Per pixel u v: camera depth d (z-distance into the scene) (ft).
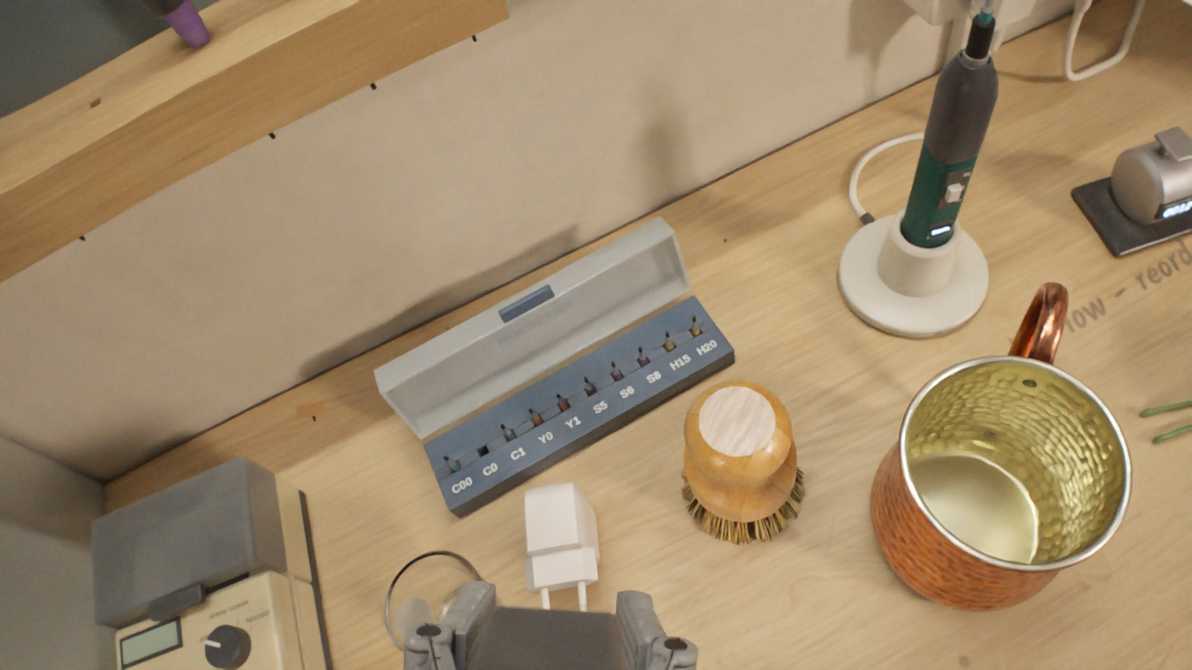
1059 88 1.572
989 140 1.540
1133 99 1.523
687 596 1.225
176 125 0.820
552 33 1.181
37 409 1.321
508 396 1.467
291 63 0.825
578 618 0.554
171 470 1.536
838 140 1.613
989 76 0.957
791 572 1.212
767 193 1.582
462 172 1.328
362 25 0.827
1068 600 1.110
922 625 1.138
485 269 1.558
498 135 1.296
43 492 1.353
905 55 1.581
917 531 0.992
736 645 1.176
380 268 1.430
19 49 0.807
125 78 0.831
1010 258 1.403
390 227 1.359
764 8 1.321
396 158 1.245
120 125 0.788
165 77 0.811
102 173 0.821
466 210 1.404
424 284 1.517
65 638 1.239
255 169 1.147
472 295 1.608
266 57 0.806
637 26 1.239
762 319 1.441
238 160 1.122
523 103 1.265
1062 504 1.122
